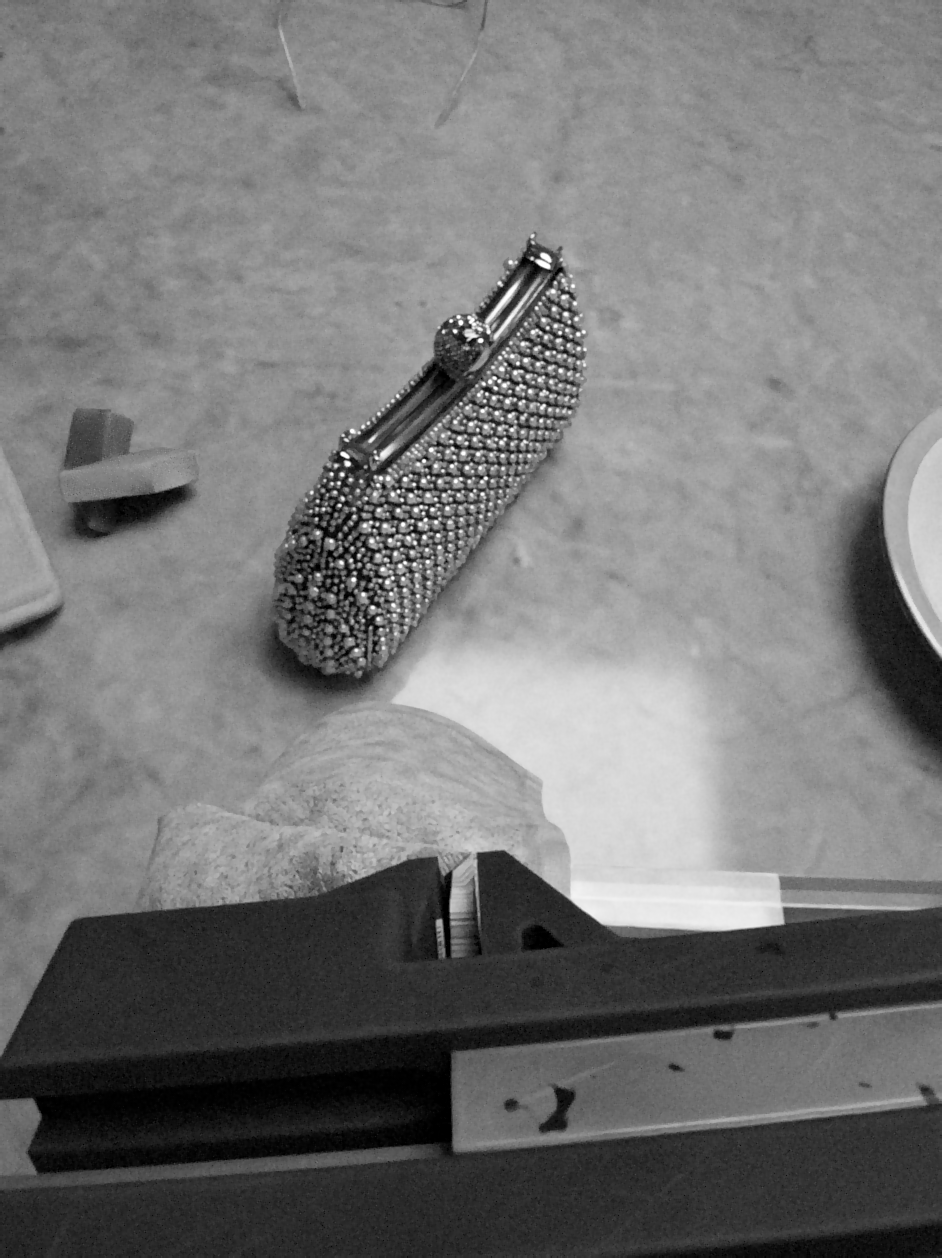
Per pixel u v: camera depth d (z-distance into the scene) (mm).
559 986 67
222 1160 70
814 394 505
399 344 489
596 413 482
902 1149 53
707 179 579
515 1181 54
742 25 665
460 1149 58
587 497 457
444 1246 50
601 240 542
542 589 431
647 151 585
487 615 422
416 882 109
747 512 463
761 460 479
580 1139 58
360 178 545
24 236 498
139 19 595
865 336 530
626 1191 52
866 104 636
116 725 380
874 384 513
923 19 698
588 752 397
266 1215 53
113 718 382
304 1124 70
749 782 398
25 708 380
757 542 456
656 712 408
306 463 449
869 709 420
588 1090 61
